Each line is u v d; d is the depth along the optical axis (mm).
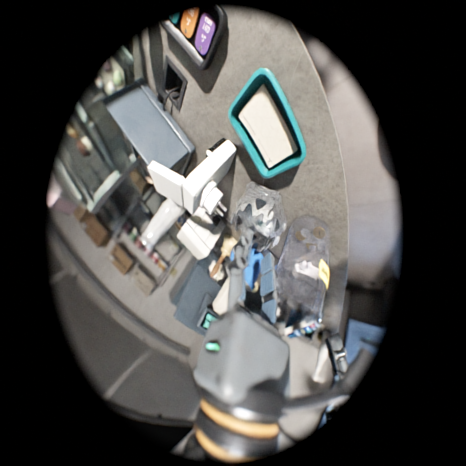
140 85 171
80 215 1158
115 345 1124
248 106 126
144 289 1816
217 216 405
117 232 1853
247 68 99
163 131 213
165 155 218
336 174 114
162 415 819
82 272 1206
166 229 439
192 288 487
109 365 822
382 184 403
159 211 415
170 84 179
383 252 578
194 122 210
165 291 2394
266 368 58
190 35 84
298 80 79
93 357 705
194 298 480
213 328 85
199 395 1551
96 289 1341
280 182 189
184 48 97
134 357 1268
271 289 137
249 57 88
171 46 106
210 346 72
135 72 167
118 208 1560
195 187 153
